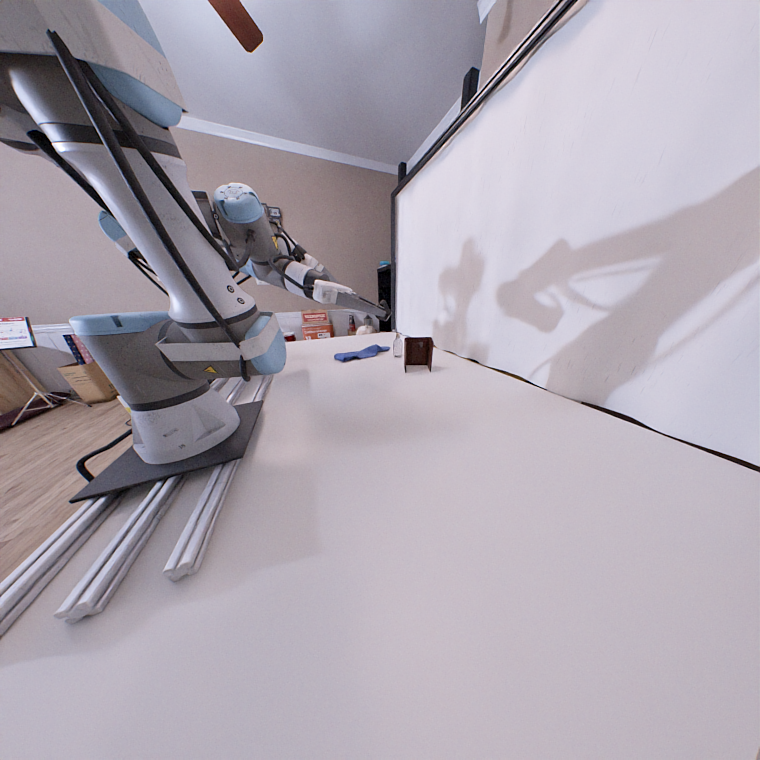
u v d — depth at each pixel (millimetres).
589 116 362
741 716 116
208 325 214
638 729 113
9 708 124
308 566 185
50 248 1858
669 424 336
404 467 288
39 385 2131
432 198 787
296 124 1949
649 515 219
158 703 124
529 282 514
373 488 258
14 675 134
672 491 245
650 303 339
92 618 158
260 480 273
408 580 174
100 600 162
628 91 318
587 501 236
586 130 369
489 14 1155
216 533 213
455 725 115
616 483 256
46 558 180
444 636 145
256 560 190
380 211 2796
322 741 112
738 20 238
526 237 499
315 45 1339
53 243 1854
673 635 143
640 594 163
